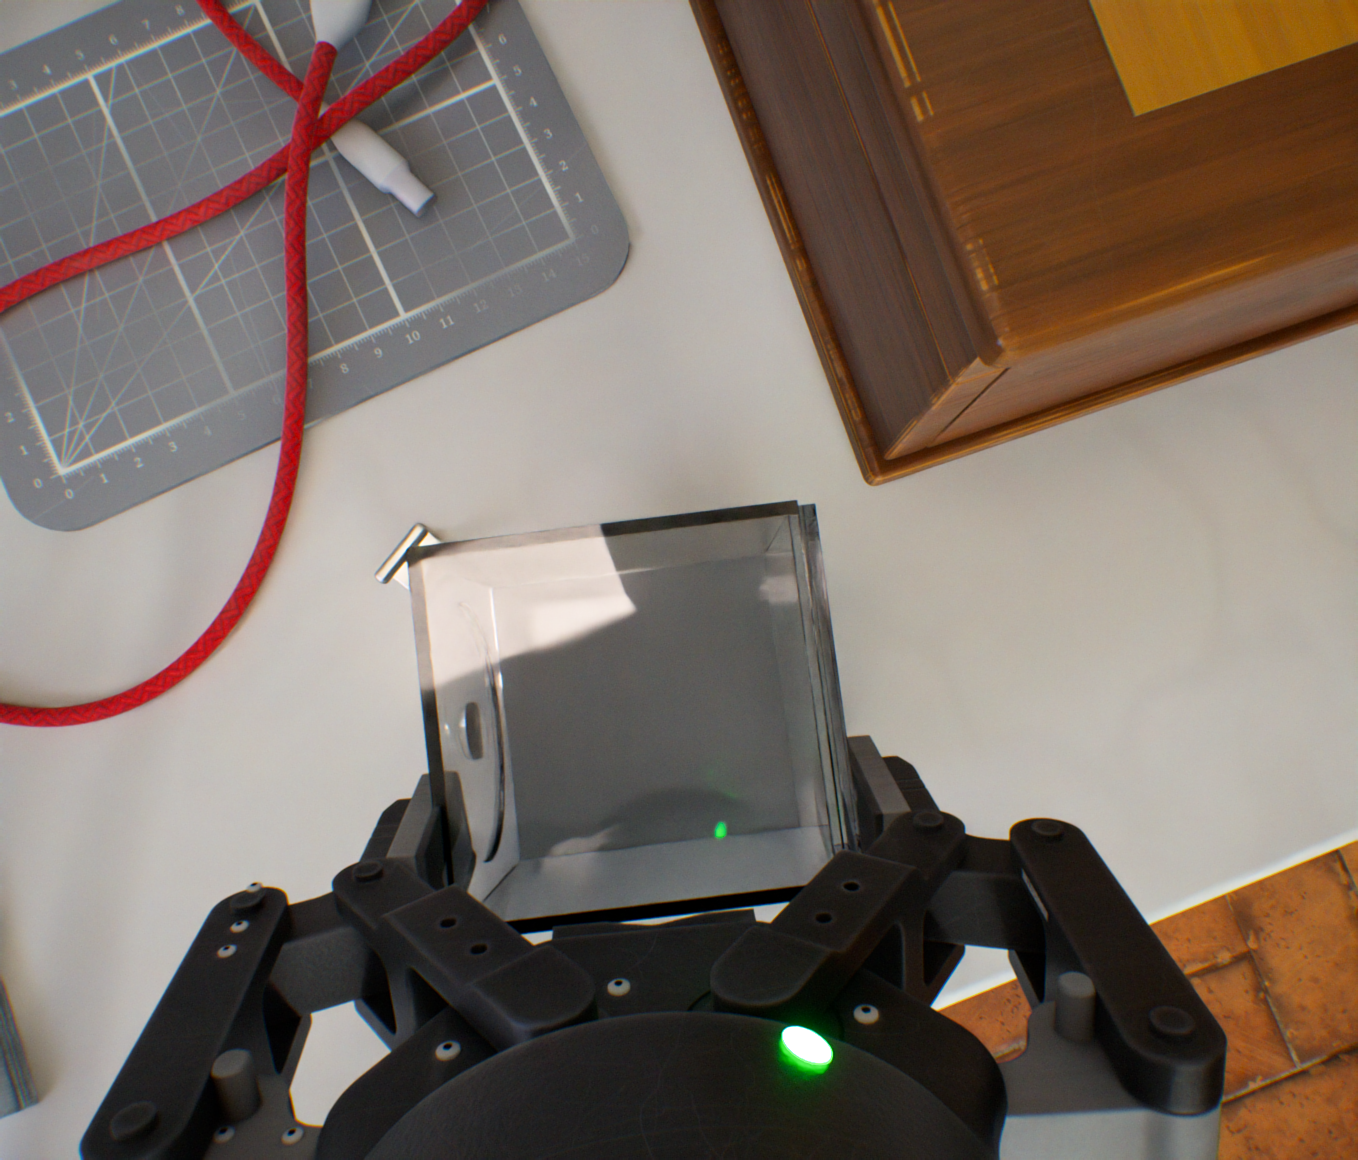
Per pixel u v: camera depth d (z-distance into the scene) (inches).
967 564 11.01
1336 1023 45.90
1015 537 11.02
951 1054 5.08
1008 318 6.41
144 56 11.46
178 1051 5.46
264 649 11.04
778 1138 3.41
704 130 11.42
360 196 11.30
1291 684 10.86
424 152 11.33
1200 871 10.73
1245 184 6.45
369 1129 4.89
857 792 7.98
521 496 11.13
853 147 8.13
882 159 7.58
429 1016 6.32
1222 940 46.24
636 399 11.20
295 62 11.43
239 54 11.45
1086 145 6.48
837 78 7.99
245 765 10.95
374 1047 10.71
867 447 10.65
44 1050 10.76
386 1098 5.08
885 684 10.92
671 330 11.25
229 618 10.88
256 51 11.16
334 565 11.10
